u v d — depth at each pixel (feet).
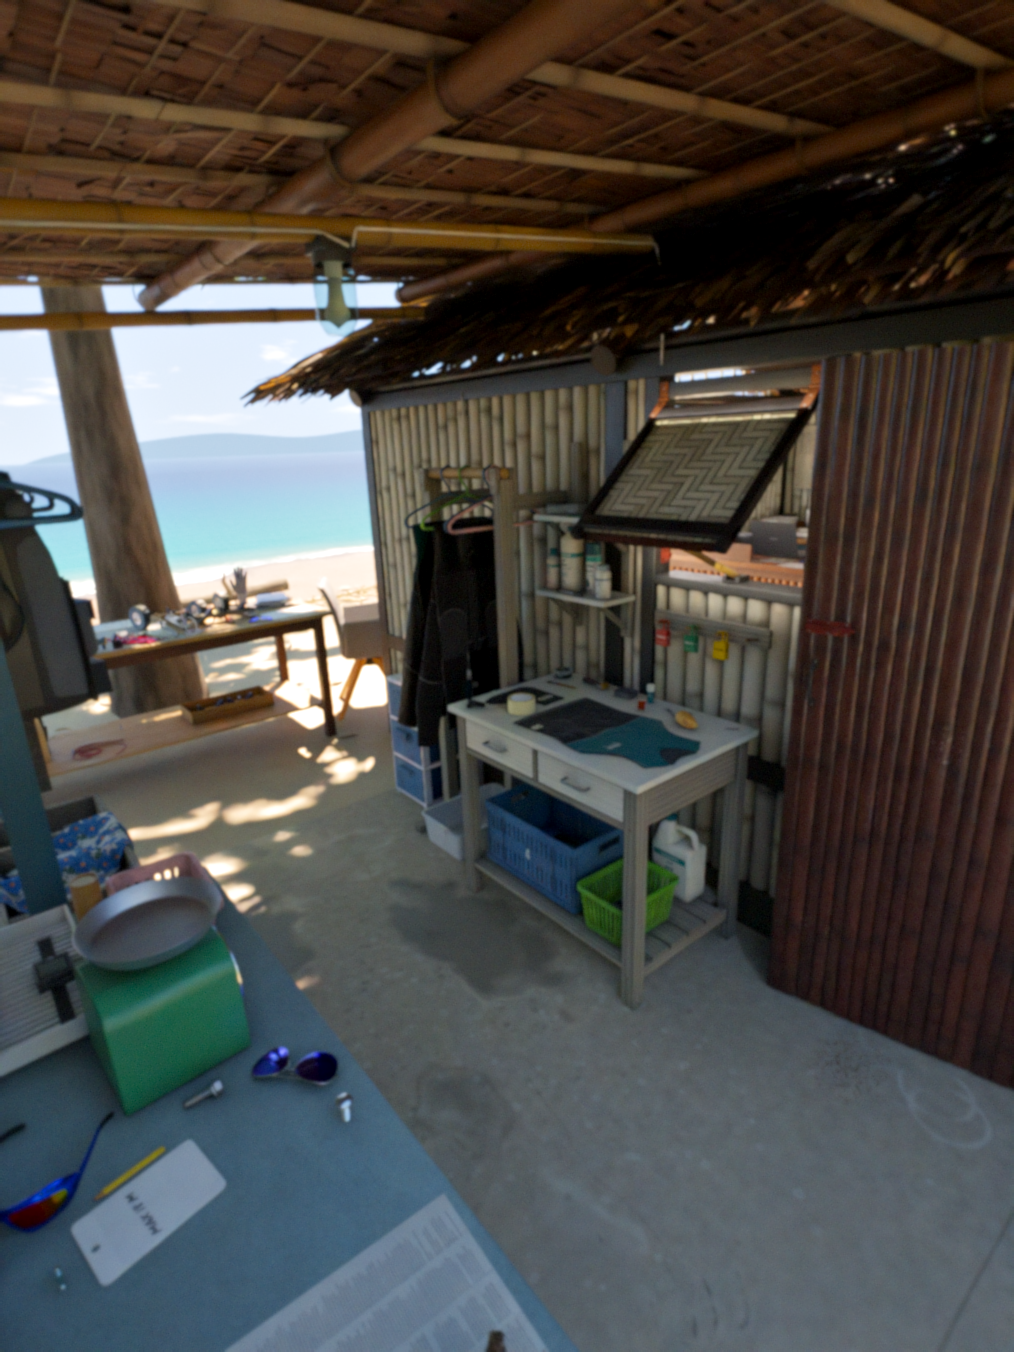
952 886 6.175
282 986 4.048
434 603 9.322
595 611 9.462
